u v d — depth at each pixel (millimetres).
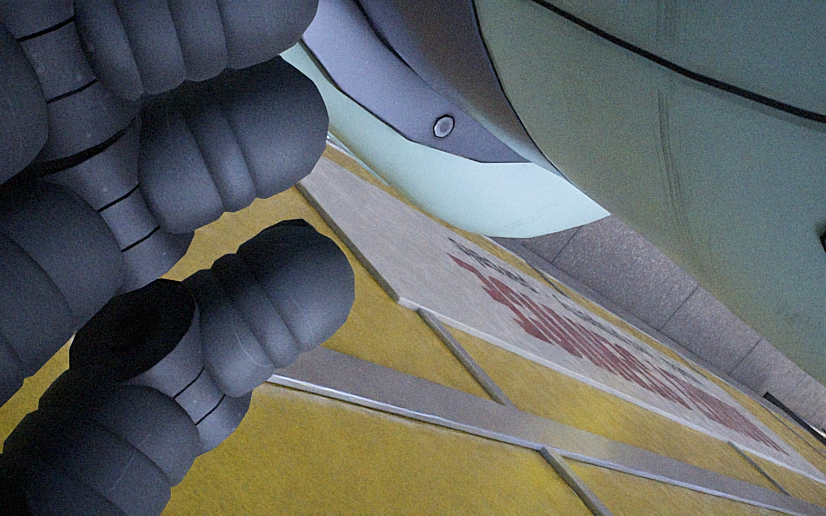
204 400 80
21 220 63
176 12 56
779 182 61
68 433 71
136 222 71
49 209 64
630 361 930
